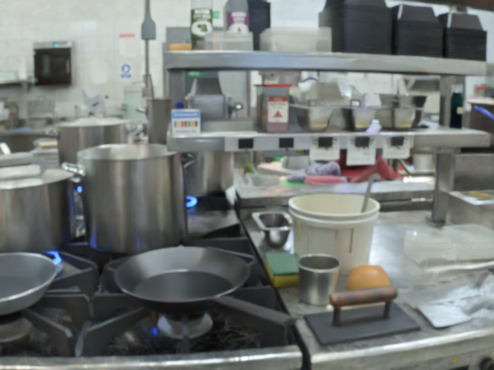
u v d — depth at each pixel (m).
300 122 1.298
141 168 1.101
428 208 1.739
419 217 1.590
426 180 2.432
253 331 0.933
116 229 1.121
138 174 1.101
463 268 1.064
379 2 1.171
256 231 1.468
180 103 1.262
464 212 1.429
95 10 5.446
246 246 1.285
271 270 1.067
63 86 5.580
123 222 1.116
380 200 1.706
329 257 1.018
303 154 1.244
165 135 1.706
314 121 1.219
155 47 5.645
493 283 1.025
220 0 5.634
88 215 1.153
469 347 0.814
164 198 1.152
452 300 0.954
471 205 1.389
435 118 6.222
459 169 1.681
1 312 0.806
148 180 1.114
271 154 1.232
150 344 0.879
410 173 2.293
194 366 0.759
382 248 1.295
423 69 1.196
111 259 1.276
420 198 1.724
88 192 1.134
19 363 0.726
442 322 0.850
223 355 0.781
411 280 1.071
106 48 5.563
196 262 1.055
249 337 0.910
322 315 0.898
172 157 1.159
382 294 0.851
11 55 5.402
